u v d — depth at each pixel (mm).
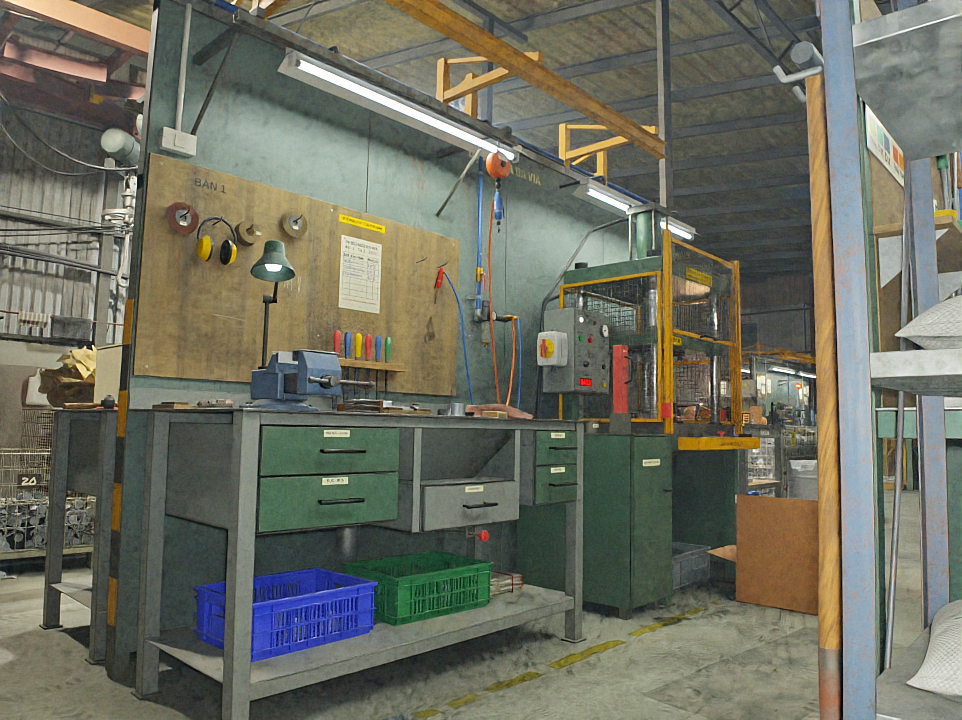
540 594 2782
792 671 2393
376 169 3089
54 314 7660
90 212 8003
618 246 4518
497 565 3517
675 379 4977
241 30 2272
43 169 7653
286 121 2764
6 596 3154
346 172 2968
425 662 2464
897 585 3758
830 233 884
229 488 1881
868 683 647
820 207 890
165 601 2314
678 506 4133
